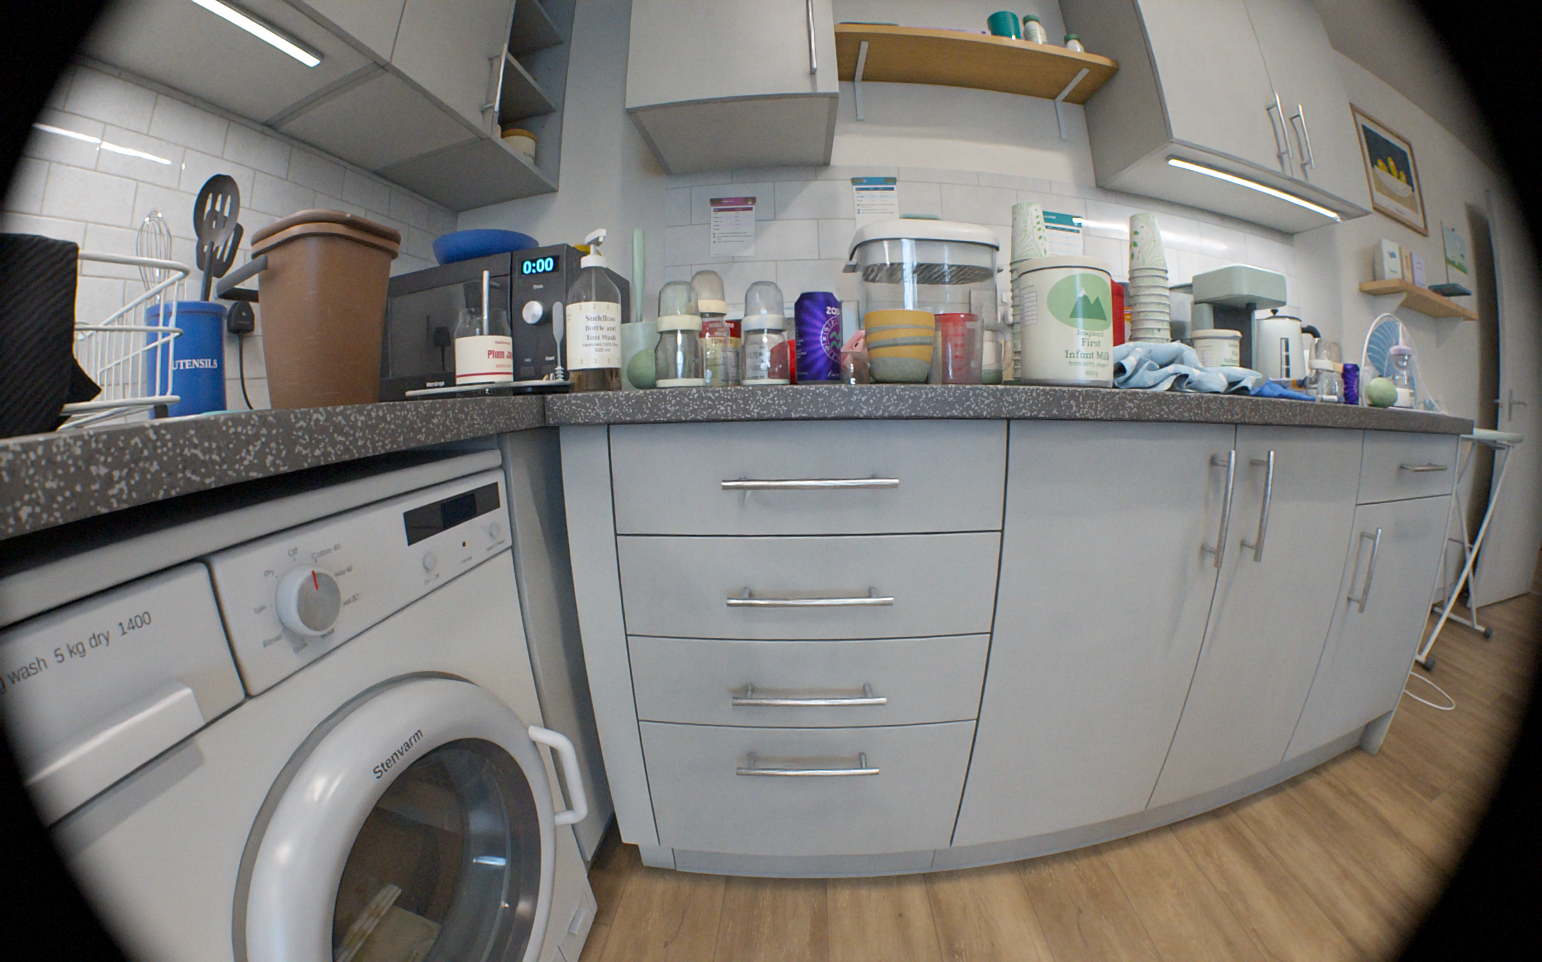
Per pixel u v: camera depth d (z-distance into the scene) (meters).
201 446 0.166
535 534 0.628
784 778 0.676
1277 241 0.976
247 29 0.294
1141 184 0.949
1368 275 0.944
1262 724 0.616
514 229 1.150
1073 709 0.631
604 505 0.630
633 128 1.093
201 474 0.166
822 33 0.734
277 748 0.220
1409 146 0.785
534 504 0.629
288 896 0.163
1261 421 0.511
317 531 0.287
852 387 0.550
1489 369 0.869
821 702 0.605
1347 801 0.543
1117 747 0.637
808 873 0.785
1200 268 1.023
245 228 0.532
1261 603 0.585
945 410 0.546
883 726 0.654
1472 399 0.915
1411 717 0.638
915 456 0.594
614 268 1.151
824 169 1.073
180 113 0.341
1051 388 0.533
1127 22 0.709
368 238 0.364
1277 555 0.572
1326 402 0.536
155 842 0.107
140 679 0.132
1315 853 0.478
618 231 1.136
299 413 0.237
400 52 0.508
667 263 1.132
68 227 0.221
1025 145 1.031
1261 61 0.628
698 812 0.698
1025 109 1.013
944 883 0.735
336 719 0.288
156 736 0.122
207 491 0.284
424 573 0.410
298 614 0.246
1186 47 0.656
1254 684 0.606
